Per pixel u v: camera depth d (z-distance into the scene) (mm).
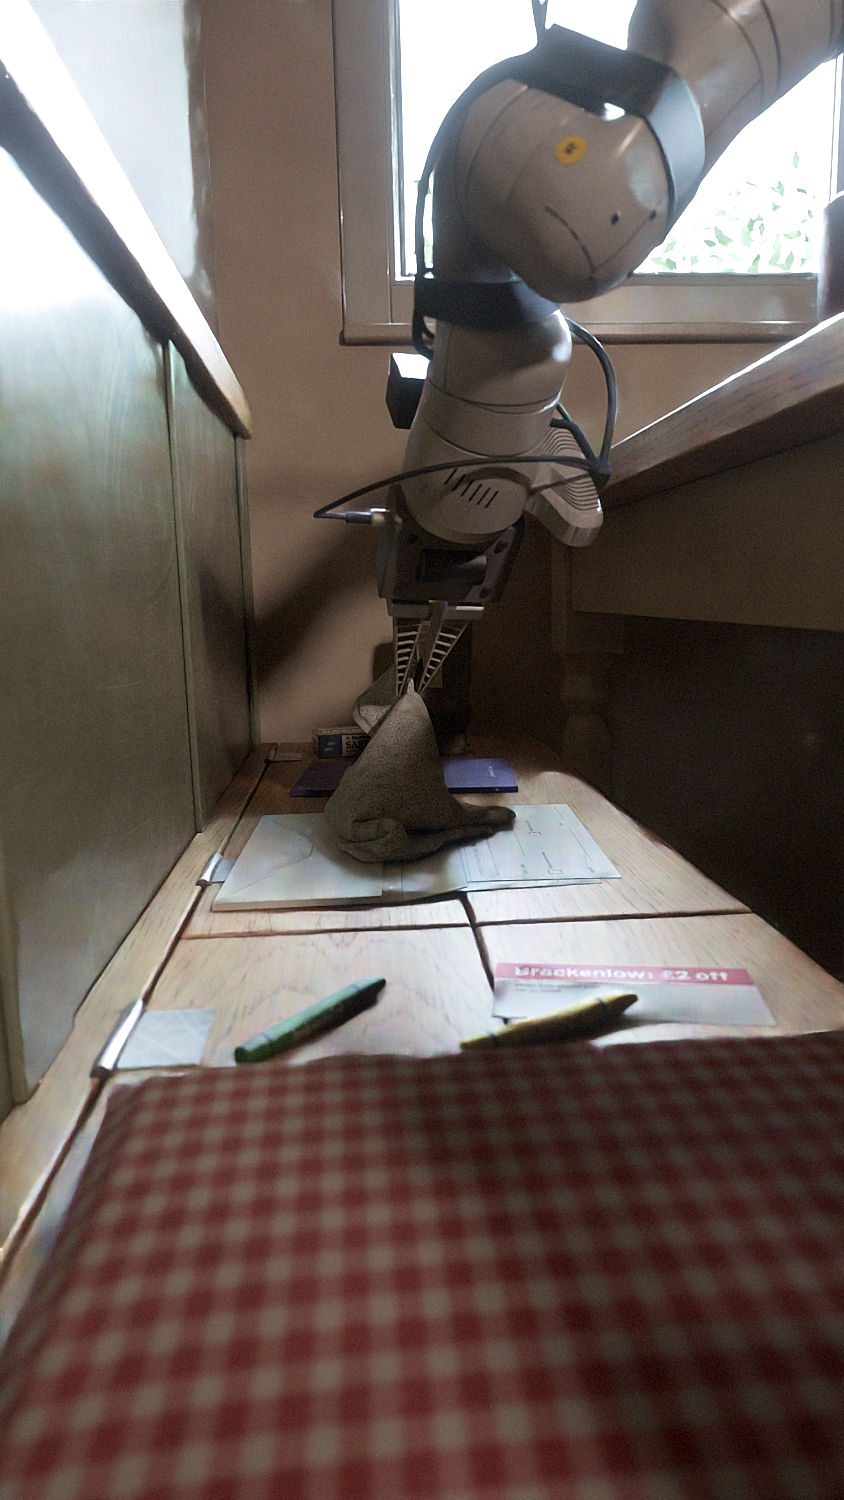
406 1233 214
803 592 514
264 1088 290
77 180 423
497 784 870
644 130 362
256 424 1163
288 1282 201
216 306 1126
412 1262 204
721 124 385
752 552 579
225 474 985
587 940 495
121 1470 161
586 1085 280
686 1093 273
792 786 1293
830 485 481
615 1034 390
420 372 576
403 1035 394
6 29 335
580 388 1183
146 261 556
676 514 713
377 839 634
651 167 370
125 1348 188
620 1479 153
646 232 390
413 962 472
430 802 655
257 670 1172
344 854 648
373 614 1213
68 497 441
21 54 349
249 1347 184
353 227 1174
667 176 379
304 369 1156
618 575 877
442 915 539
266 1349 183
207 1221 224
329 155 1117
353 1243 212
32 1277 258
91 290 493
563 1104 268
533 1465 156
